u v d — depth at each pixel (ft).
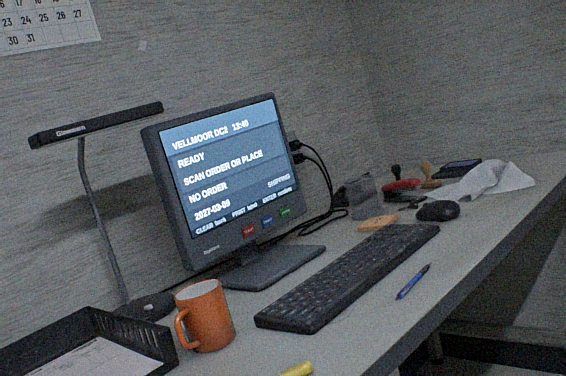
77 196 3.668
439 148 5.609
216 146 3.602
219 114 3.637
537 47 4.562
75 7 3.733
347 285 2.880
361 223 4.283
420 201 4.368
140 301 3.659
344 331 2.497
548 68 4.552
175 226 3.407
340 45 5.748
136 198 3.977
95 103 3.803
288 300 2.888
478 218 3.519
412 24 5.365
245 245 3.906
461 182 4.256
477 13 4.849
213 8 4.596
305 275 3.449
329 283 3.003
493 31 4.797
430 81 5.431
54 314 3.498
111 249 3.654
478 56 4.979
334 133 5.573
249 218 3.760
